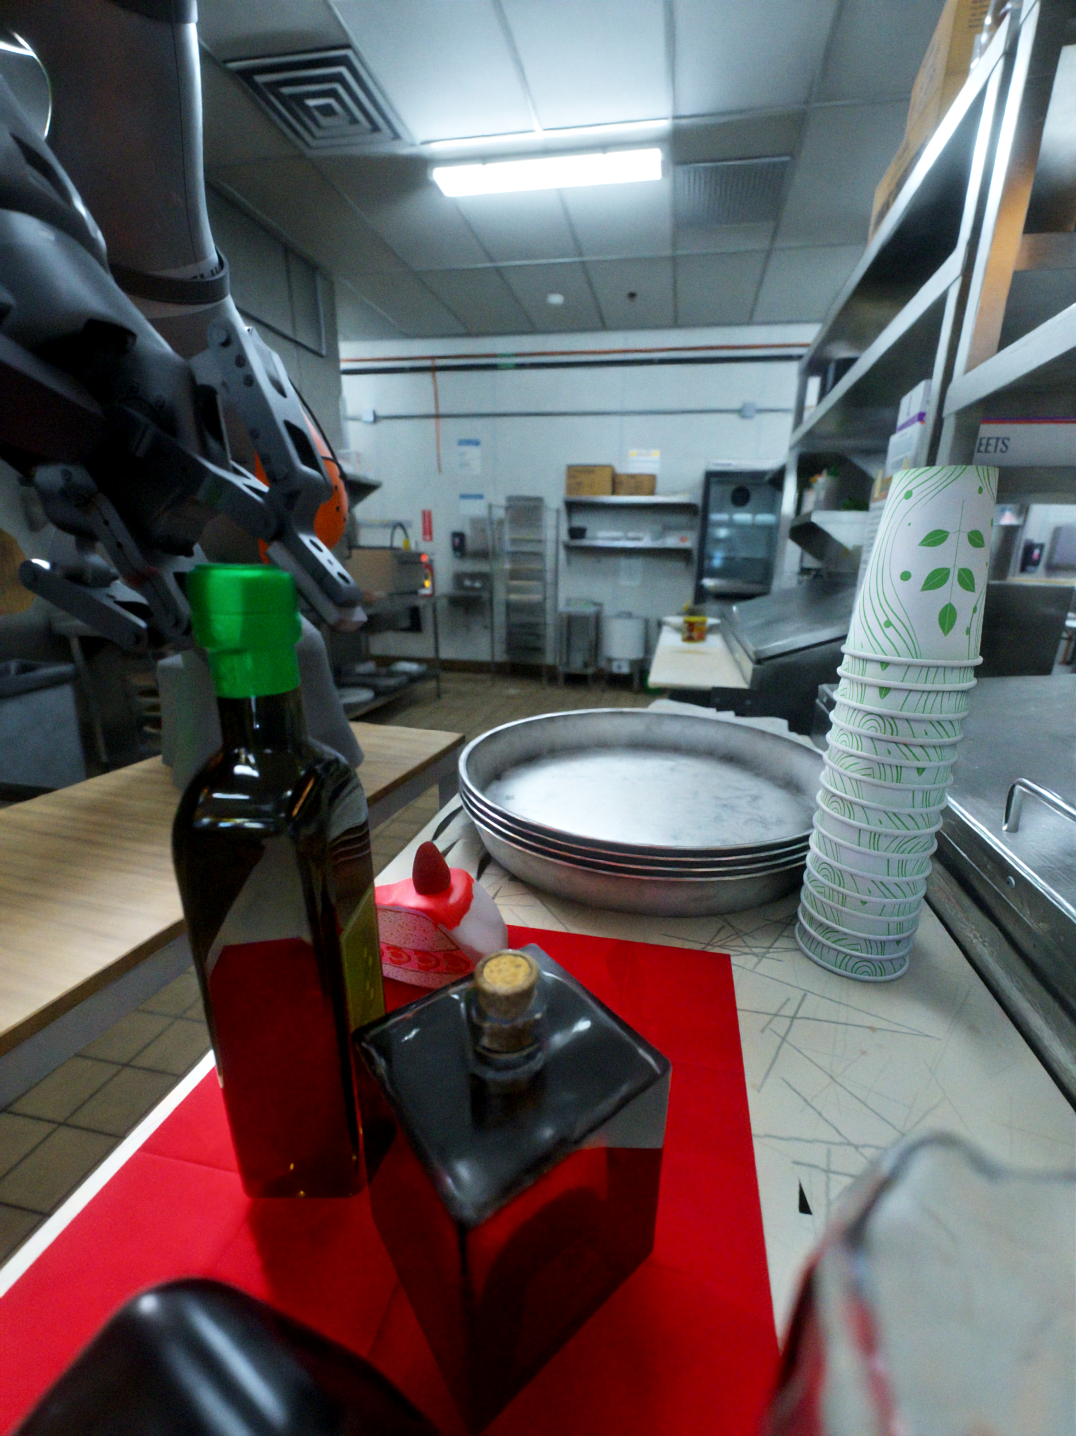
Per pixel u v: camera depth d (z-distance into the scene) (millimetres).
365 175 3046
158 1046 1485
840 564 2829
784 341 4844
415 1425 134
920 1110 309
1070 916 329
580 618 5847
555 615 5830
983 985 403
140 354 203
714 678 1418
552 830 449
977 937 423
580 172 2864
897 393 1567
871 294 1551
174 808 680
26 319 185
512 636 5552
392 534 5886
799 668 1295
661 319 4790
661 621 5706
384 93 2488
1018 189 751
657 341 5008
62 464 206
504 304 4578
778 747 707
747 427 5080
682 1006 376
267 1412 93
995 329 798
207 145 2849
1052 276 917
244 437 601
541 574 5785
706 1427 194
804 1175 275
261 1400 94
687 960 419
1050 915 346
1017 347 680
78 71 403
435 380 5347
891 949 398
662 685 1364
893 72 2326
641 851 437
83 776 2429
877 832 371
